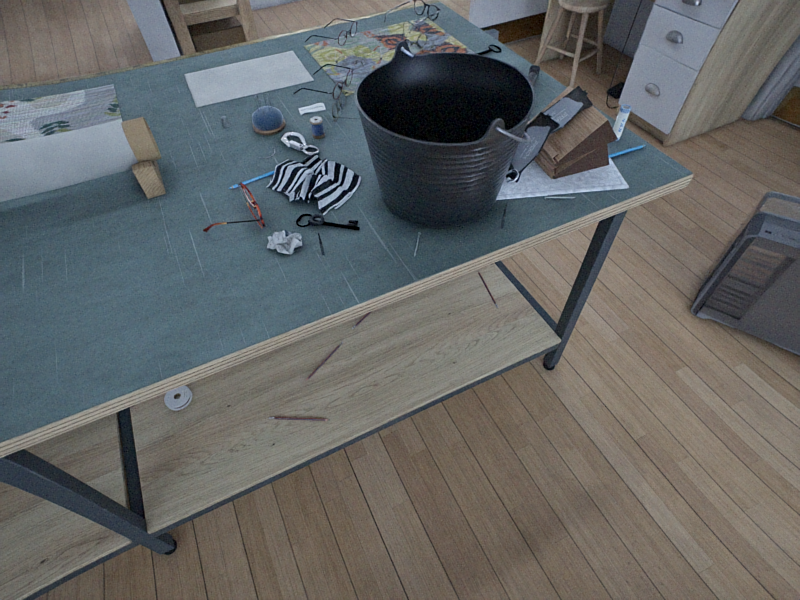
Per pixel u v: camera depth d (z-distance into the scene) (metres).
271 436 1.432
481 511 1.488
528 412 1.691
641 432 1.634
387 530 1.462
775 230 1.602
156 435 1.446
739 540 1.424
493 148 0.811
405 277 0.906
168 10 2.563
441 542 1.437
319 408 1.485
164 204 1.062
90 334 0.842
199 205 1.056
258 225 1.010
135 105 1.338
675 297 1.997
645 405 1.696
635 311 1.957
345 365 1.579
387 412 1.469
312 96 1.343
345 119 1.263
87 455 1.413
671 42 2.400
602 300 1.998
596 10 2.801
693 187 2.439
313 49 1.523
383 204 1.043
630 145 1.151
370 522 1.477
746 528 1.444
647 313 1.949
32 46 3.640
